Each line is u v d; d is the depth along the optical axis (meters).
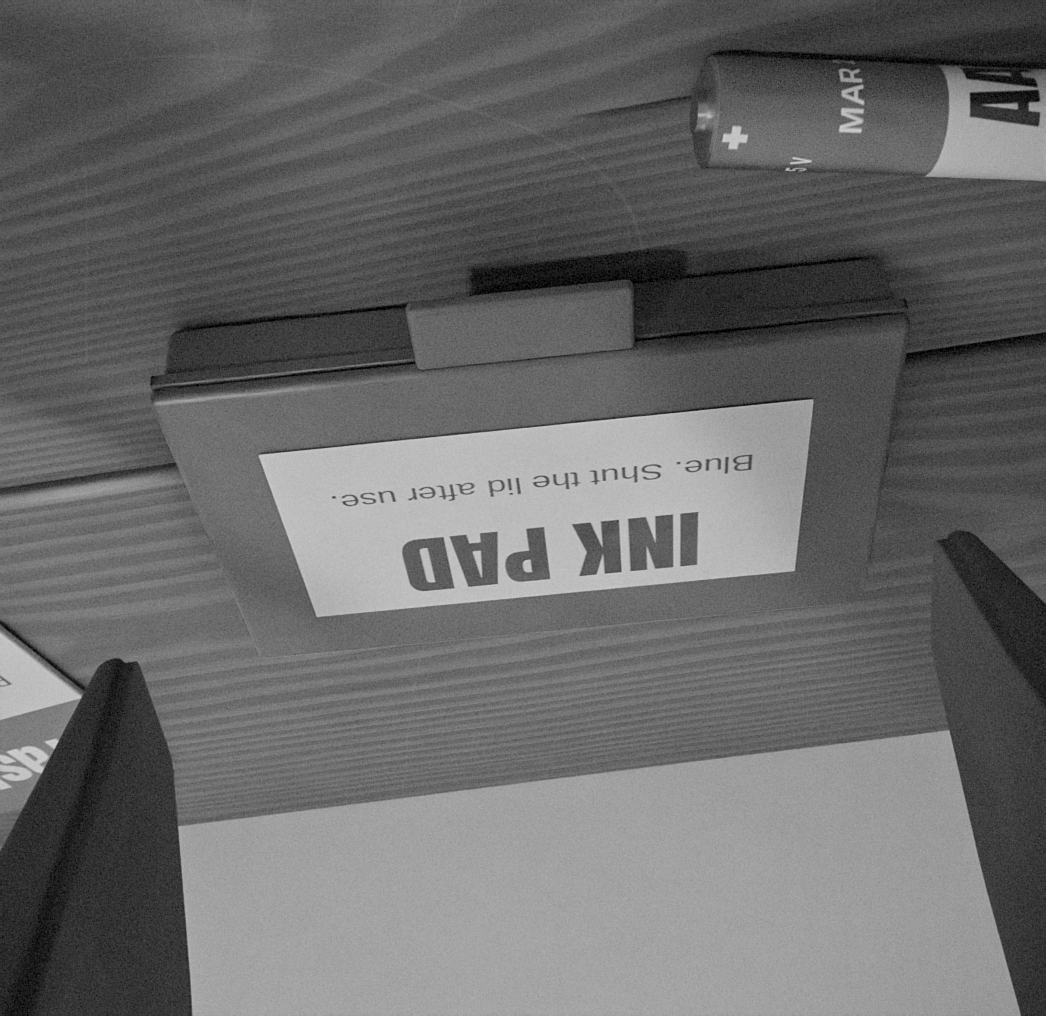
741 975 0.313
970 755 0.110
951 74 0.183
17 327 0.219
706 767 0.345
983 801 0.109
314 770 0.335
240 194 0.201
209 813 0.349
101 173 0.197
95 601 0.277
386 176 0.200
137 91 0.187
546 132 0.196
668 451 0.223
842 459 0.227
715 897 0.324
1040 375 0.240
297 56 0.184
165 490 0.251
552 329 0.202
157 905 0.107
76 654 0.291
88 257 0.209
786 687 0.317
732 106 0.179
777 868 0.326
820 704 0.323
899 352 0.208
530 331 0.202
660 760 0.340
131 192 0.200
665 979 0.315
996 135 0.183
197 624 0.285
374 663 0.300
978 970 0.305
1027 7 0.184
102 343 0.223
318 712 0.314
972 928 0.311
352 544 0.237
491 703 0.315
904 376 0.239
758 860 0.328
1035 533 0.276
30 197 0.200
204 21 0.180
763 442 0.222
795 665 0.309
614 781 0.346
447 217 0.207
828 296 0.211
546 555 0.243
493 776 0.342
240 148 0.195
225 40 0.182
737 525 0.239
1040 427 0.251
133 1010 0.099
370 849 0.346
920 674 0.315
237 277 0.214
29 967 0.086
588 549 0.242
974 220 0.213
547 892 0.332
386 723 0.320
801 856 0.327
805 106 0.180
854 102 0.180
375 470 0.223
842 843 0.327
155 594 0.276
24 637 0.285
